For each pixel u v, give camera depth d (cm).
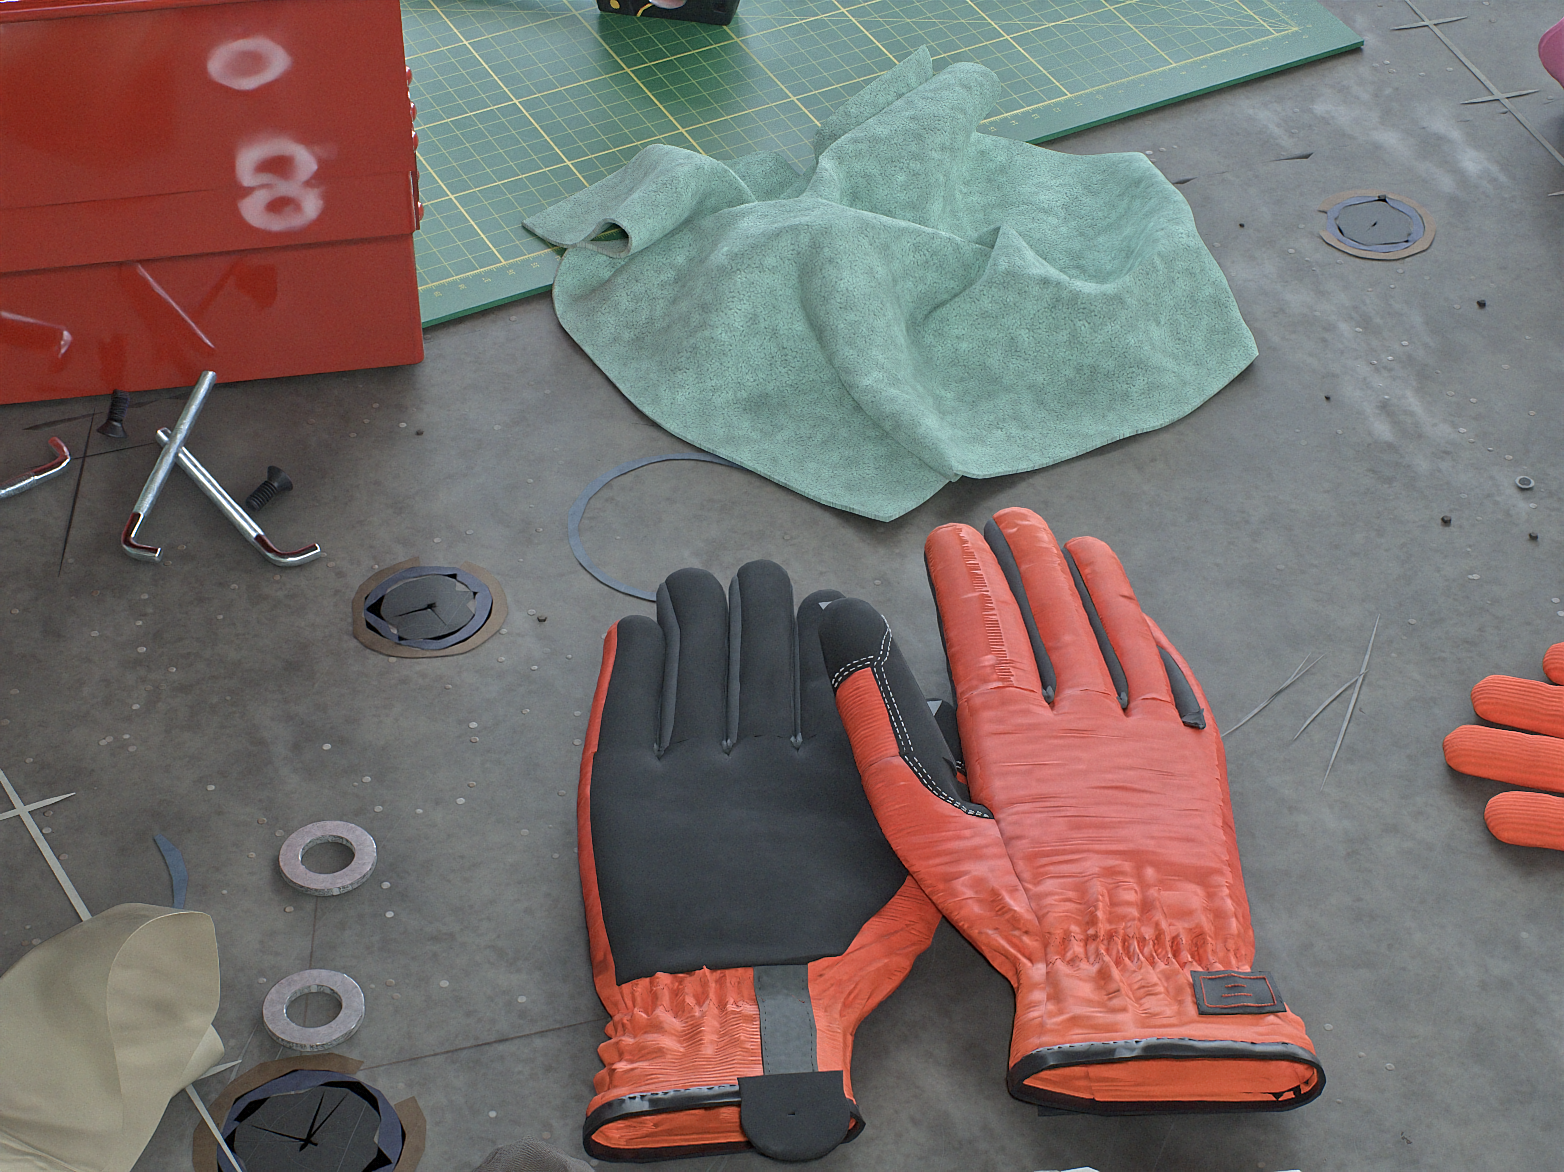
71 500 121.8
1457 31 145.2
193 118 109.4
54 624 116.8
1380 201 135.7
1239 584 118.4
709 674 112.0
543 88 141.2
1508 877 107.9
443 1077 101.6
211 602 117.6
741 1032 99.6
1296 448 124.1
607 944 102.8
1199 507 121.5
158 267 122.6
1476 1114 100.6
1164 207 131.2
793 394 125.9
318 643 116.1
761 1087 97.5
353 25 107.8
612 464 123.3
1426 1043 102.7
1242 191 136.2
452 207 134.8
